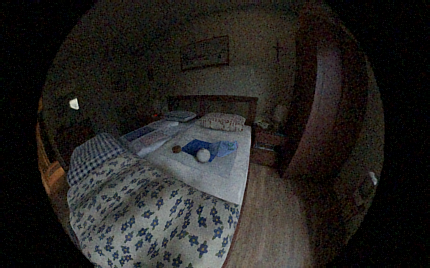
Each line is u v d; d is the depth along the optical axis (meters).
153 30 1.130
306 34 0.389
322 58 0.356
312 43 0.369
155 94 2.119
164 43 1.415
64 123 0.611
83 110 1.051
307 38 0.406
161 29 1.174
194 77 1.540
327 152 0.632
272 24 0.678
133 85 2.164
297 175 0.911
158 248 0.140
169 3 0.550
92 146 0.556
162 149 0.866
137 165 0.440
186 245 0.156
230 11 0.772
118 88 1.771
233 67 1.225
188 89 1.694
